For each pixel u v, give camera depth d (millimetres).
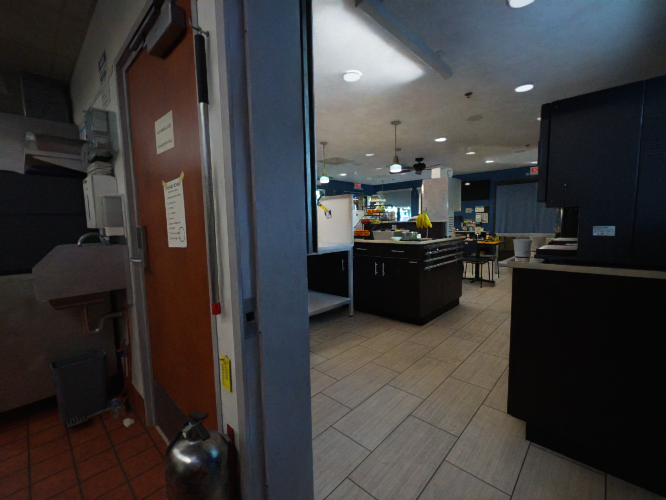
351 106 3303
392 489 1286
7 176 1646
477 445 1526
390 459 1448
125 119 1563
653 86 1147
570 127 1327
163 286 1422
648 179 1177
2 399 1673
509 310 3750
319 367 2380
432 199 3684
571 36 2107
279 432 937
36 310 1755
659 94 1139
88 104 2121
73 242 1864
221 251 898
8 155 2222
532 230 5747
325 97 3050
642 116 1176
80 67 2209
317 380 2185
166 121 1210
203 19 850
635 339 1242
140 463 1455
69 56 2223
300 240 959
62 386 1727
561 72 2628
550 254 1430
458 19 1903
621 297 1260
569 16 1896
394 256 3329
